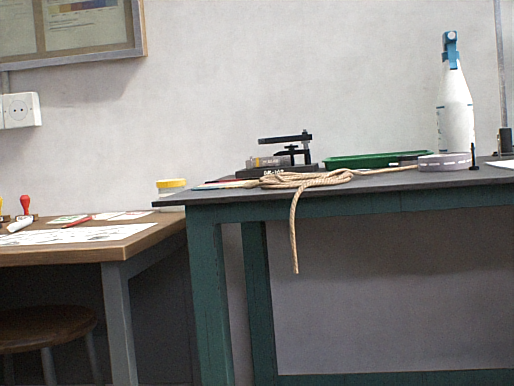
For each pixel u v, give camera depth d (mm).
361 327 1768
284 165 1676
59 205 1879
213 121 1793
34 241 1378
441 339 1737
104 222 1618
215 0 1769
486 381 1646
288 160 1673
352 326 1772
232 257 1810
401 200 1194
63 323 1484
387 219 1738
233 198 1185
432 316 1737
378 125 1725
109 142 1843
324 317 1782
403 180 1201
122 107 1830
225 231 1808
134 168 1836
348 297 1768
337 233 1761
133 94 1822
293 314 1795
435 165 1320
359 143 1736
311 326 1789
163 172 1824
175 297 1782
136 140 1830
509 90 1669
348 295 1768
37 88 1865
